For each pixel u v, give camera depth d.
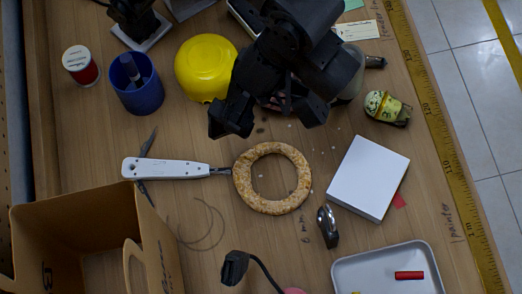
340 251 0.895
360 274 0.876
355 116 0.973
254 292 0.883
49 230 0.792
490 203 1.795
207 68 0.959
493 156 1.849
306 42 0.641
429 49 2.004
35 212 0.724
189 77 0.960
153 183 0.959
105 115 1.010
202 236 0.920
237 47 1.038
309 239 0.906
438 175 0.926
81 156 0.986
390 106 0.930
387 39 1.021
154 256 0.719
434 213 0.904
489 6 2.047
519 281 1.703
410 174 0.930
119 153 0.982
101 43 1.064
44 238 0.785
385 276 0.872
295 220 0.918
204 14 1.069
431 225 0.898
